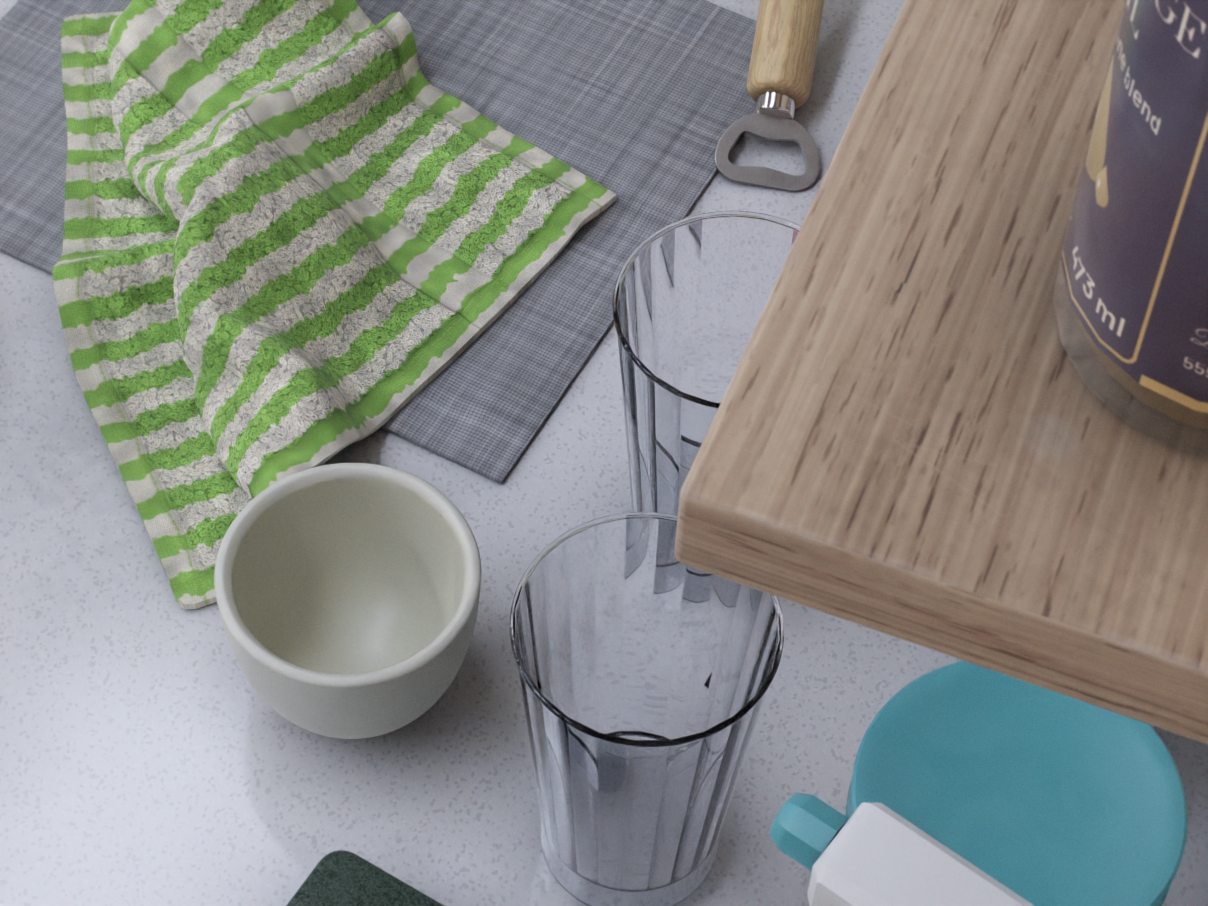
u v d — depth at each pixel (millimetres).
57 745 926
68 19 1108
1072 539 468
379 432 1004
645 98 1098
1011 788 792
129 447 992
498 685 945
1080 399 484
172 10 1070
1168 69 420
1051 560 465
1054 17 537
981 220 507
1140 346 463
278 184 1017
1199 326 451
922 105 523
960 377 486
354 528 935
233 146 1016
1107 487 474
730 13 1126
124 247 1038
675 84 1103
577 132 1087
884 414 481
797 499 470
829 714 942
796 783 927
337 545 939
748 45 1116
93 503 983
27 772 920
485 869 905
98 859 903
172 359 1014
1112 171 448
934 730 803
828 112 1100
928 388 485
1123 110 438
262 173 1015
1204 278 442
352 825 913
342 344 1012
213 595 957
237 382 981
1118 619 459
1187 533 469
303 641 940
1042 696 810
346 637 945
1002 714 806
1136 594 462
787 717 941
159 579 965
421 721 936
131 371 1011
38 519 978
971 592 462
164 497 980
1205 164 425
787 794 924
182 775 921
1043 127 521
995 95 525
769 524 468
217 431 975
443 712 938
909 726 803
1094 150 457
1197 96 418
